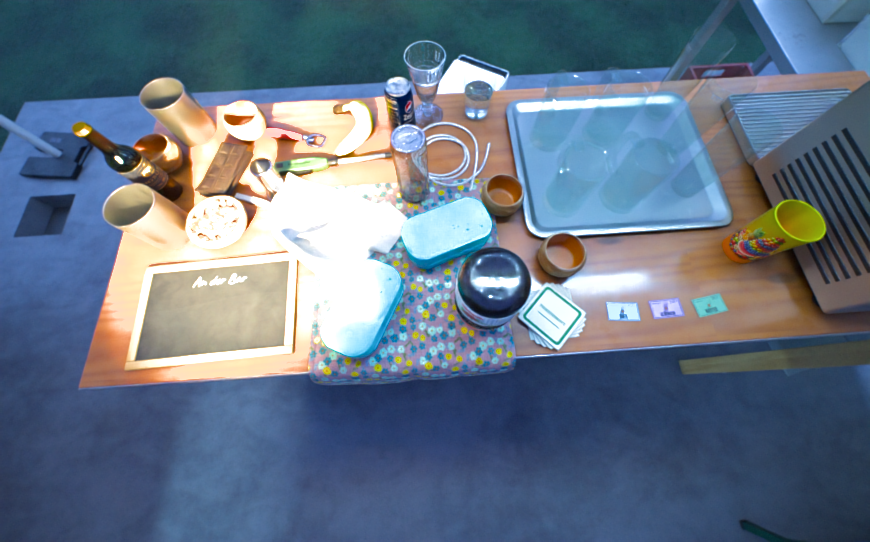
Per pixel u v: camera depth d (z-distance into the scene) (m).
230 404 1.461
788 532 1.295
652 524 1.305
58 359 1.530
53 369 1.514
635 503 1.329
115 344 0.621
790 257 0.677
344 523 1.309
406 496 1.340
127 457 1.391
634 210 0.715
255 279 0.658
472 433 1.419
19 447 1.405
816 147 0.610
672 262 0.674
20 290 1.645
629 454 1.390
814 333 0.624
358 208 0.706
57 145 1.905
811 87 0.837
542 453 1.392
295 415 1.445
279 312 0.634
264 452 1.396
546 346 0.617
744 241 0.633
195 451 1.398
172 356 0.607
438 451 1.395
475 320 0.529
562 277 0.664
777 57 1.142
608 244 0.689
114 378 0.600
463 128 0.789
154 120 2.016
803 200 0.638
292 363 0.608
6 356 1.535
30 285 1.654
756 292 0.652
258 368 0.605
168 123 0.709
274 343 0.614
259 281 0.656
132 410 1.454
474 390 1.478
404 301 0.646
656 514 1.317
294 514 1.320
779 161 0.676
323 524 1.308
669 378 1.494
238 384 1.490
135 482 1.359
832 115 0.584
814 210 0.574
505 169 0.754
